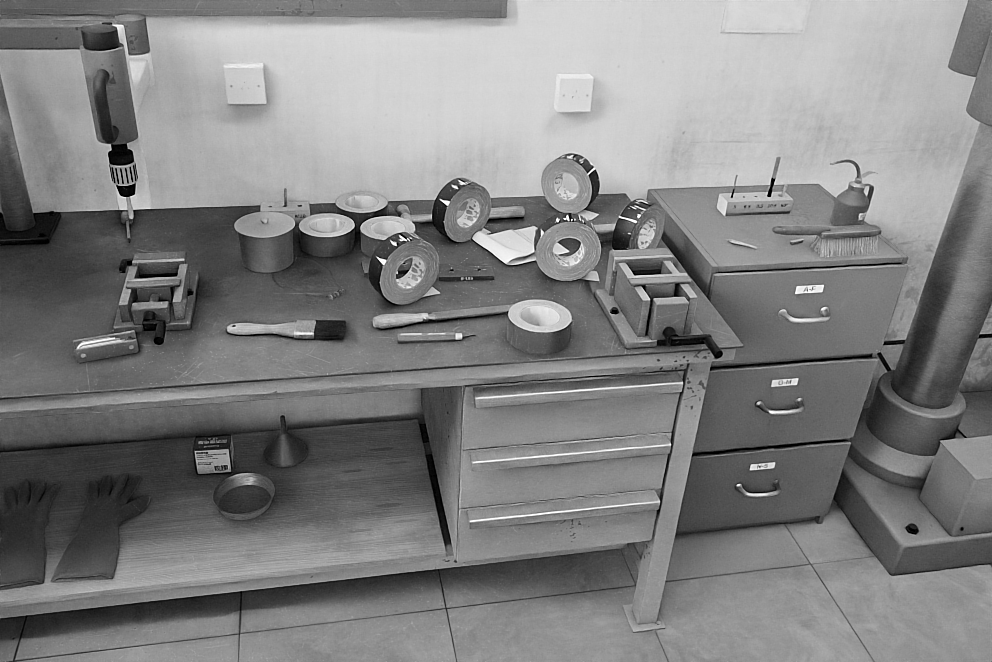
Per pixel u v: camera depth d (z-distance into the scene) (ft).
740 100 7.815
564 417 6.168
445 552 7.224
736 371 7.349
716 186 8.215
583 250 6.485
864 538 8.427
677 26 7.359
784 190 7.666
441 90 7.250
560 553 7.509
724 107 7.819
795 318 7.033
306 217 6.855
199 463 7.767
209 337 5.704
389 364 5.557
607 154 7.833
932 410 8.358
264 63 6.872
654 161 7.958
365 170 7.476
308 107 7.112
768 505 8.271
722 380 7.370
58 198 7.098
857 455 8.765
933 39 7.874
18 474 7.720
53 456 7.935
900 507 8.295
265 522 7.398
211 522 7.366
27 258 6.433
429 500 7.719
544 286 6.488
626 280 6.001
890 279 7.164
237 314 5.951
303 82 7.003
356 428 8.486
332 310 6.057
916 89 8.099
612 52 7.365
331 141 7.291
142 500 7.466
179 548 7.111
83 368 5.354
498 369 5.705
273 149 7.231
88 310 5.895
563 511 6.484
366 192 7.303
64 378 5.261
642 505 6.606
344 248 6.714
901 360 8.468
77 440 8.284
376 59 7.021
